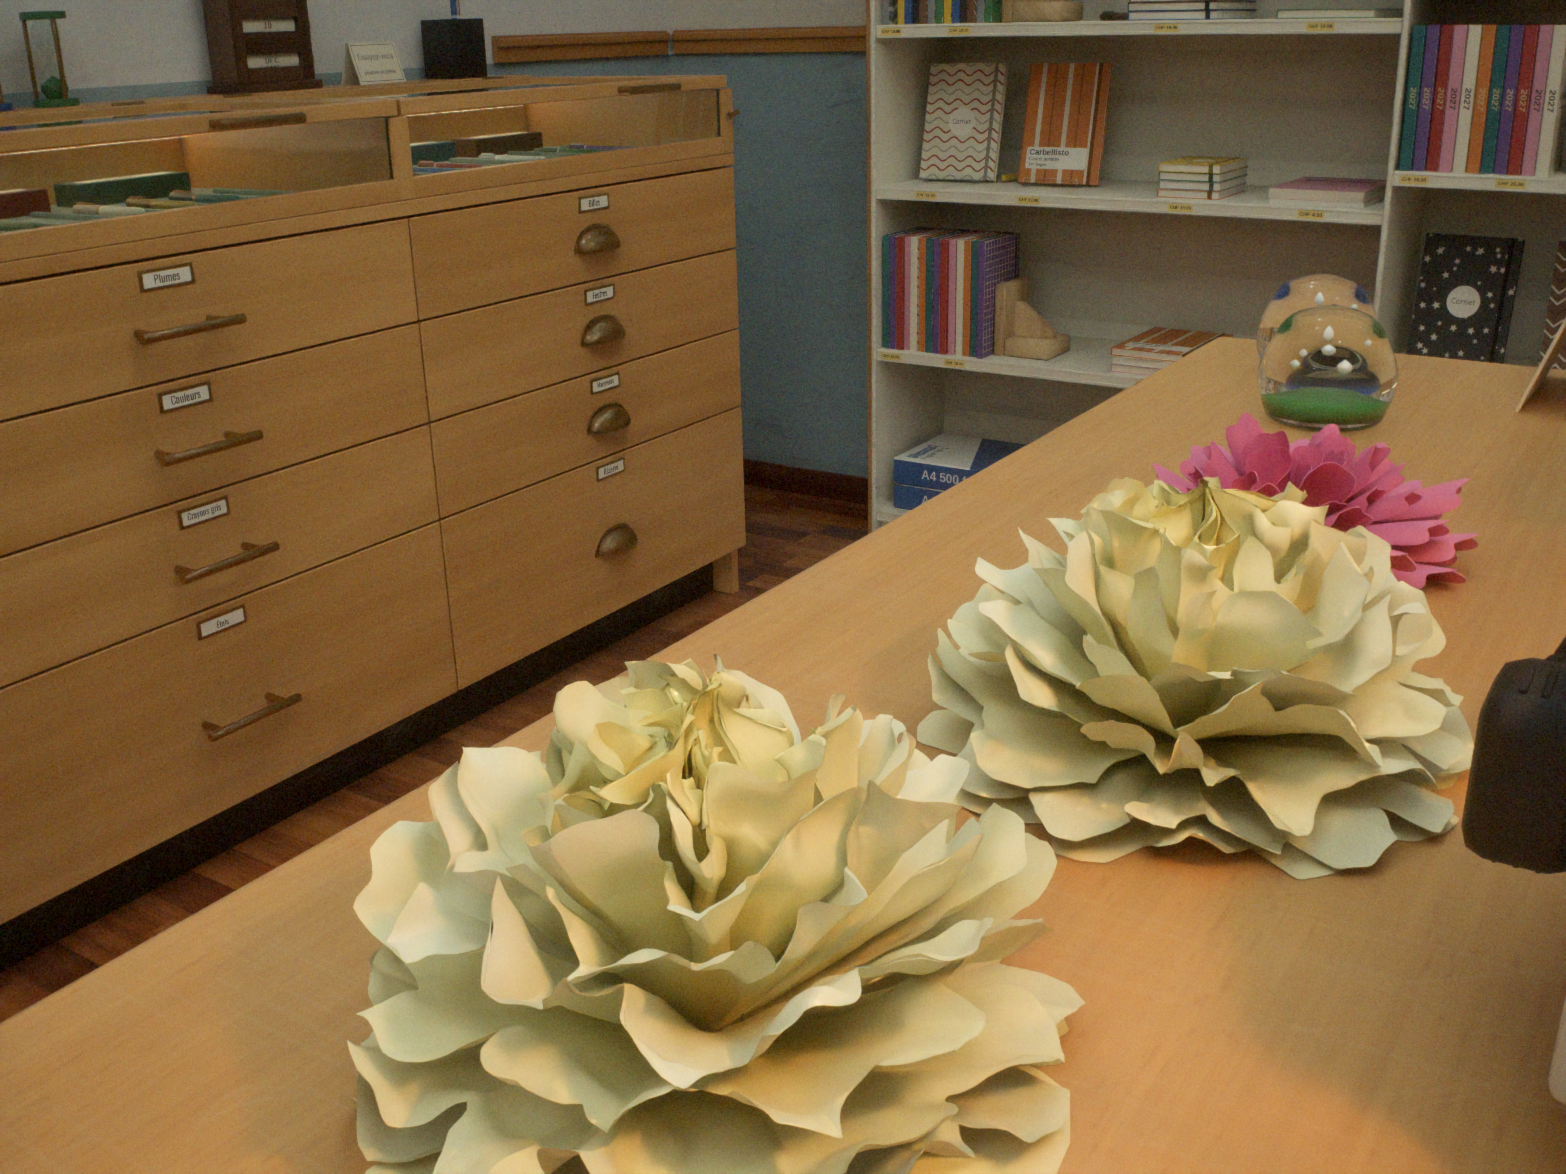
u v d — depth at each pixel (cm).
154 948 34.9
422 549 206.9
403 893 29.5
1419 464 69.9
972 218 293.4
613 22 305.2
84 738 167.1
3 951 170.0
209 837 192.5
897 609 54.2
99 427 162.0
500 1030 26.4
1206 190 242.0
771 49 306.7
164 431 169.0
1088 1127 28.6
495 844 29.4
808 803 27.4
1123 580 39.9
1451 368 88.7
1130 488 42.5
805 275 320.7
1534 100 210.5
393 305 194.6
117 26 214.7
